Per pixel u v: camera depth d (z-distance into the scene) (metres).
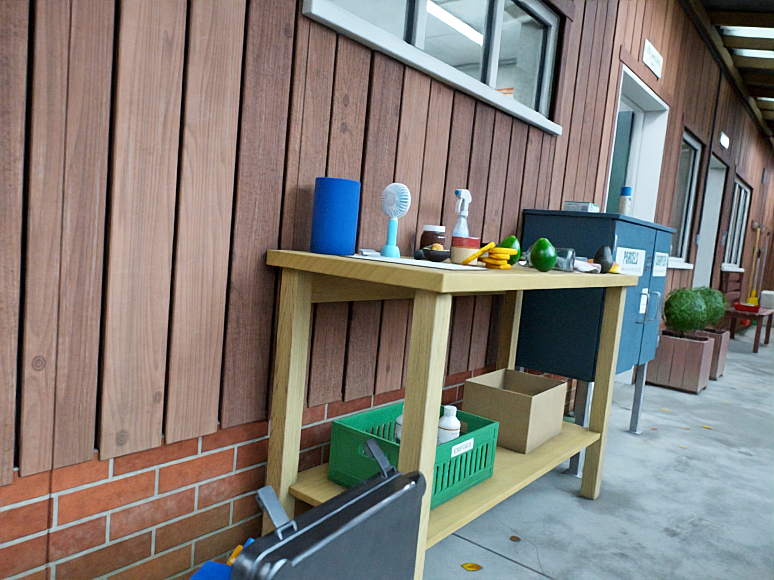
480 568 1.758
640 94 3.957
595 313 2.490
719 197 6.548
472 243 1.765
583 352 2.524
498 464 1.878
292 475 1.586
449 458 1.552
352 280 1.747
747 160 7.420
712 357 4.941
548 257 1.684
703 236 6.653
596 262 2.104
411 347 1.283
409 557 1.199
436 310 1.244
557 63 2.789
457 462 1.592
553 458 1.979
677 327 4.486
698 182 5.475
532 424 2.004
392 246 1.737
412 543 1.203
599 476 2.340
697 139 5.220
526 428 1.987
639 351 2.980
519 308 2.554
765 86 6.655
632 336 2.821
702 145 5.464
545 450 2.050
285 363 1.535
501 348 2.566
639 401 3.255
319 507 1.026
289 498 1.588
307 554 0.893
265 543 0.896
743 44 5.172
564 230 2.567
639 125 4.407
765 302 10.086
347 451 1.595
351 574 1.009
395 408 1.840
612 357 2.273
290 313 1.520
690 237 5.525
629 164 4.468
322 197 1.526
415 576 1.322
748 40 5.148
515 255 1.777
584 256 2.514
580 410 2.547
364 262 1.327
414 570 1.228
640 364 3.014
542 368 2.642
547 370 2.626
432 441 1.301
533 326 2.664
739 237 8.168
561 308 2.581
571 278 1.741
